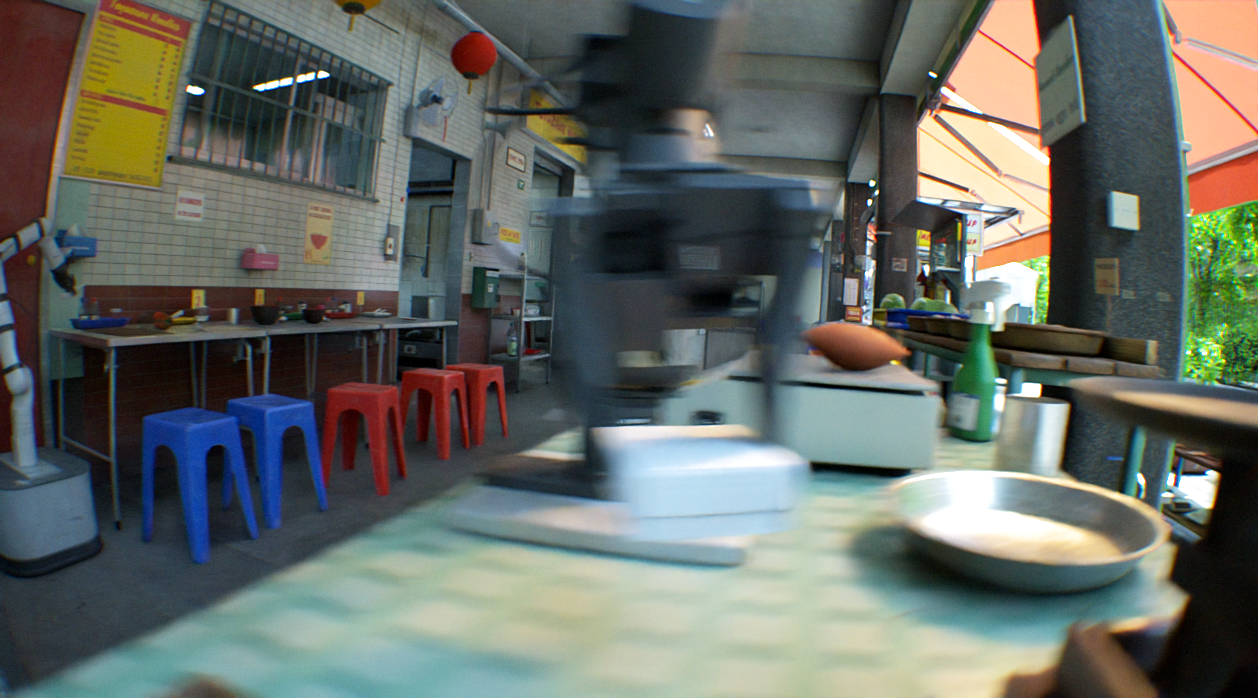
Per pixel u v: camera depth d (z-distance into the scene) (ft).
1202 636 0.427
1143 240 4.007
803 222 0.826
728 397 2.128
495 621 0.980
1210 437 0.343
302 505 8.221
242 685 0.659
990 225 21.784
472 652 0.872
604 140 1.071
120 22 6.498
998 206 18.799
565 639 0.945
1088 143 4.165
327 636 0.841
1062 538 1.357
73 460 5.340
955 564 1.147
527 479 1.551
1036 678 0.665
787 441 2.088
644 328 1.039
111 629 3.964
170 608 4.679
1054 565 0.981
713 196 0.839
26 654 3.029
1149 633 0.568
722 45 0.940
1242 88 6.370
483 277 19.230
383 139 13.911
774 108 24.545
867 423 2.020
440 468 11.022
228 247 9.893
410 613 0.966
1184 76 7.556
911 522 1.227
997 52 12.124
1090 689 0.513
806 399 2.066
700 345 49.192
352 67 12.346
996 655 0.853
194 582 5.319
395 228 15.110
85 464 5.328
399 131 14.697
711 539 1.306
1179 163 3.857
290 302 11.720
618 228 0.958
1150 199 3.961
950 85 15.499
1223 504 0.436
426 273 22.181
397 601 1.001
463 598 1.050
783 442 2.091
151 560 5.491
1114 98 3.981
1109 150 4.041
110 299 7.420
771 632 0.994
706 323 1.073
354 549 1.189
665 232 0.948
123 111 7.059
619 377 1.487
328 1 11.221
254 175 10.129
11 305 5.494
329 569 1.077
